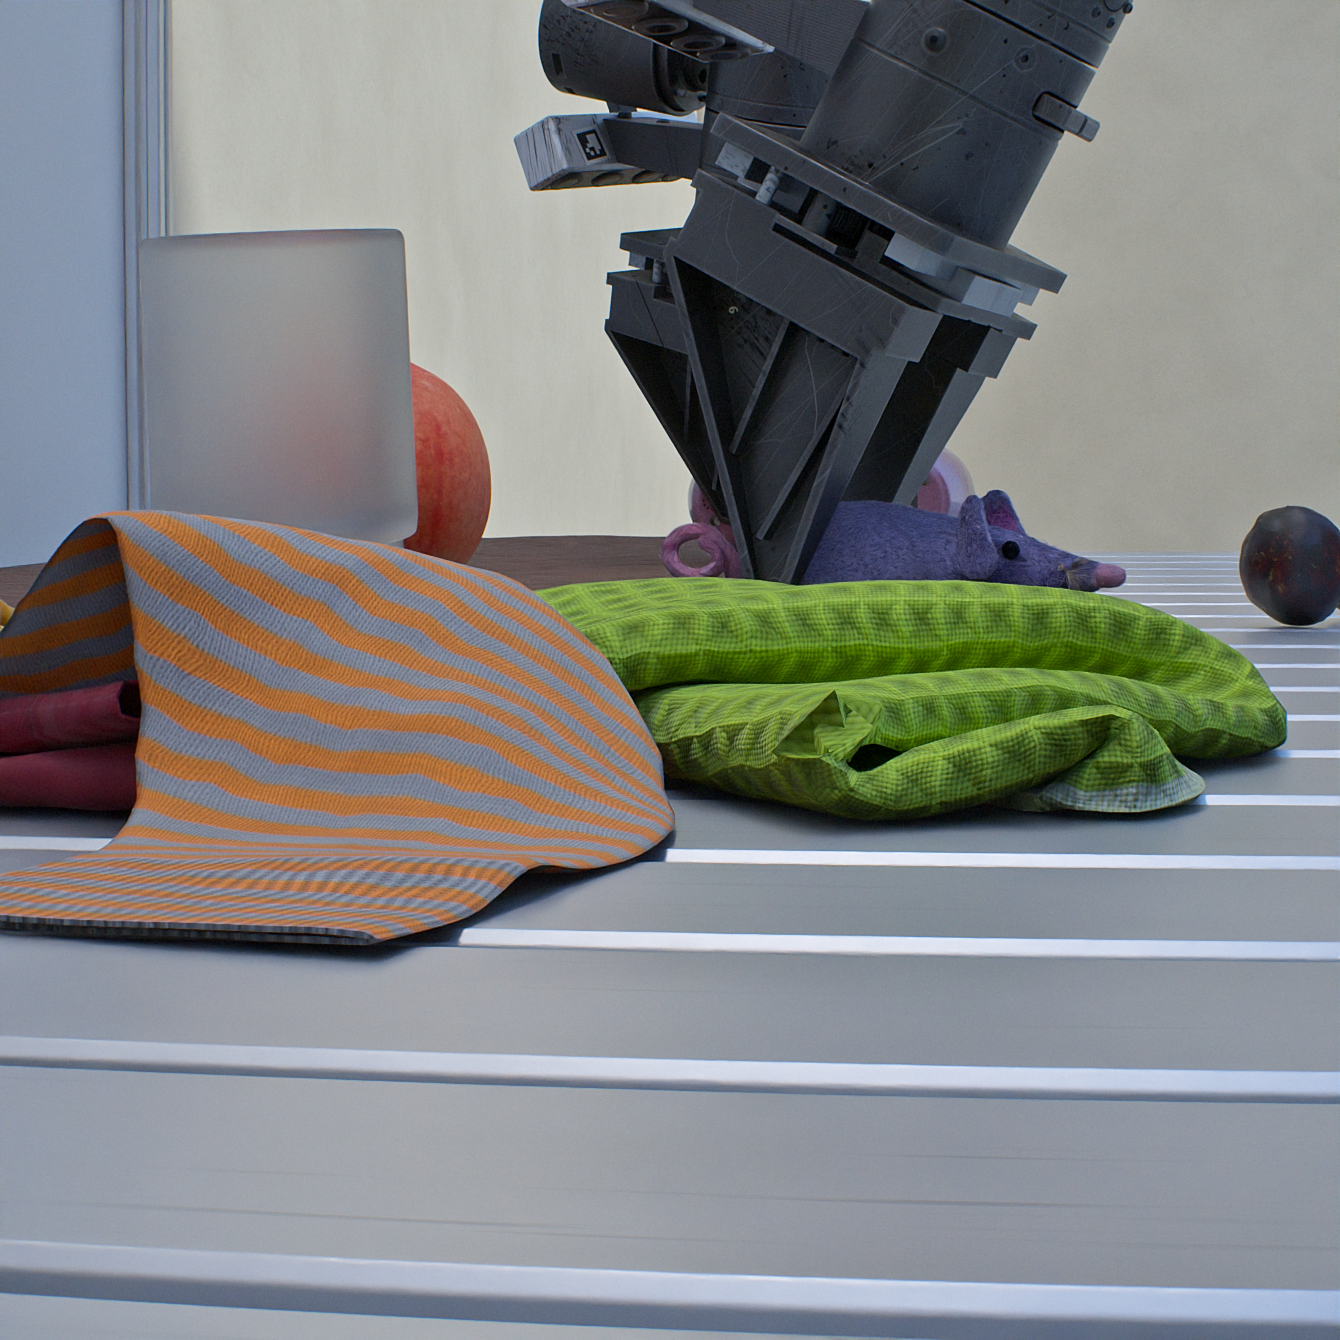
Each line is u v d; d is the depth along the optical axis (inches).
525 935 11.60
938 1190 7.50
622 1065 9.15
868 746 16.38
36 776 15.03
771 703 15.20
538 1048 9.33
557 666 15.35
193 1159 7.85
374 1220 7.23
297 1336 6.26
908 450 28.76
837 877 12.98
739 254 26.83
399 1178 7.65
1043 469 297.27
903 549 27.35
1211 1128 8.14
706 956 11.00
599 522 238.75
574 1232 7.12
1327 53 290.91
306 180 147.55
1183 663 17.63
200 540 14.74
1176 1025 9.60
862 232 27.80
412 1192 7.51
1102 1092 8.89
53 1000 10.12
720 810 15.38
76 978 10.55
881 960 10.89
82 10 49.99
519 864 12.33
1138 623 17.54
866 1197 7.44
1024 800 15.11
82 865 12.81
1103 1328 6.56
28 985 10.40
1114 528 296.74
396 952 11.11
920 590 17.19
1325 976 10.44
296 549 15.04
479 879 12.09
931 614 17.03
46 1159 7.83
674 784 16.57
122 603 15.28
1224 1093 8.83
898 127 26.69
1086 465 296.69
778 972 10.66
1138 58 293.35
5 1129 8.17
